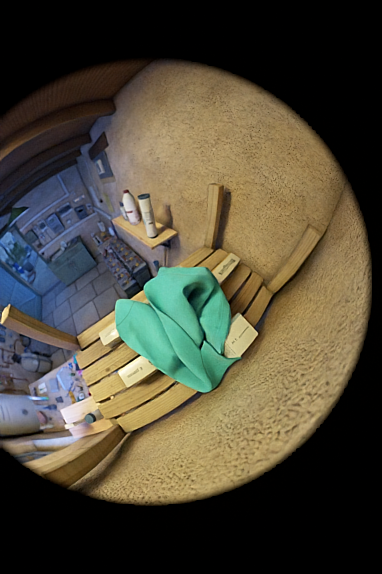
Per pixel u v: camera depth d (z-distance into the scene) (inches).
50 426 17.12
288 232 8.44
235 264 14.17
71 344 12.63
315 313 3.08
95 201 79.91
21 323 6.88
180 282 8.18
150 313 11.45
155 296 11.46
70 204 81.41
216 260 17.38
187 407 8.48
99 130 19.21
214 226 15.78
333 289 2.02
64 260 94.40
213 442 2.28
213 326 8.20
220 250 18.40
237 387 5.94
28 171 19.40
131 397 9.39
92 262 114.07
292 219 7.01
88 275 114.11
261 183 7.91
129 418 7.91
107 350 12.91
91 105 7.15
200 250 19.21
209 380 8.25
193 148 11.28
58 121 6.88
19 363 41.83
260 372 5.04
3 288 58.75
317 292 3.56
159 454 3.05
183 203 21.24
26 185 31.96
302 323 3.91
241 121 3.78
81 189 79.21
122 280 68.24
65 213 81.12
